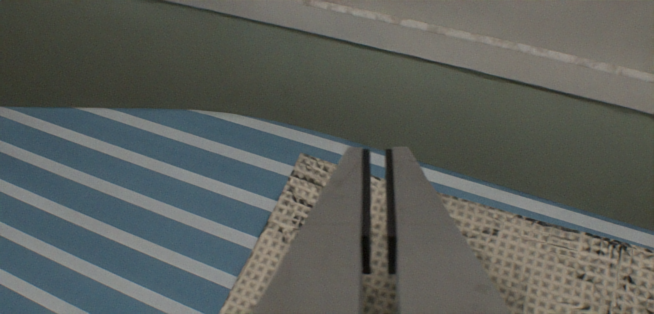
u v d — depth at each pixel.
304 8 0.435
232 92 0.599
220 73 0.577
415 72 0.454
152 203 0.461
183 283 0.419
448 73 0.438
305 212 0.439
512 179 0.519
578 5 0.340
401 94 0.484
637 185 0.453
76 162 0.494
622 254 0.390
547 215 0.415
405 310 0.114
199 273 0.422
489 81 0.427
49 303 0.421
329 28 0.442
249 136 0.488
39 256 0.445
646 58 0.350
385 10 0.412
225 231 0.439
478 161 0.518
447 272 0.121
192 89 0.630
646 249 0.390
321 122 0.575
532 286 0.386
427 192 0.141
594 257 0.391
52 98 0.834
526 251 0.400
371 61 0.465
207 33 0.528
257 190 0.456
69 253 0.444
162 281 0.421
